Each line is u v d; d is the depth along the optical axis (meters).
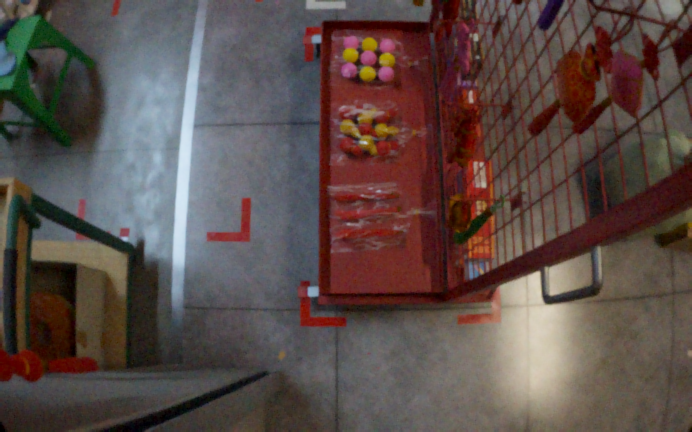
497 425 1.579
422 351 1.634
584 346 1.631
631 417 1.568
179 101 1.816
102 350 1.465
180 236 1.710
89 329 1.387
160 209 1.731
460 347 1.636
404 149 1.639
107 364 1.478
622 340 1.632
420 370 1.621
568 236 0.650
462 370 1.620
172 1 1.912
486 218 0.969
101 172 1.760
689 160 1.294
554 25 1.891
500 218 1.726
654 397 1.580
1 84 1.369
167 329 1.645
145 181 1.752
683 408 1.558
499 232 1.716
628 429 1.558
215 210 1.731
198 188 1.747
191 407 0.785
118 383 0.871
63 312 1.382
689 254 1.695
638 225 0.472
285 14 1.891
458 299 1.402
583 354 1.625
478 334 1.644
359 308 1.663
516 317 1.655
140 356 1.624
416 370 1.621
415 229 1.585
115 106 1.815
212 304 1.664
